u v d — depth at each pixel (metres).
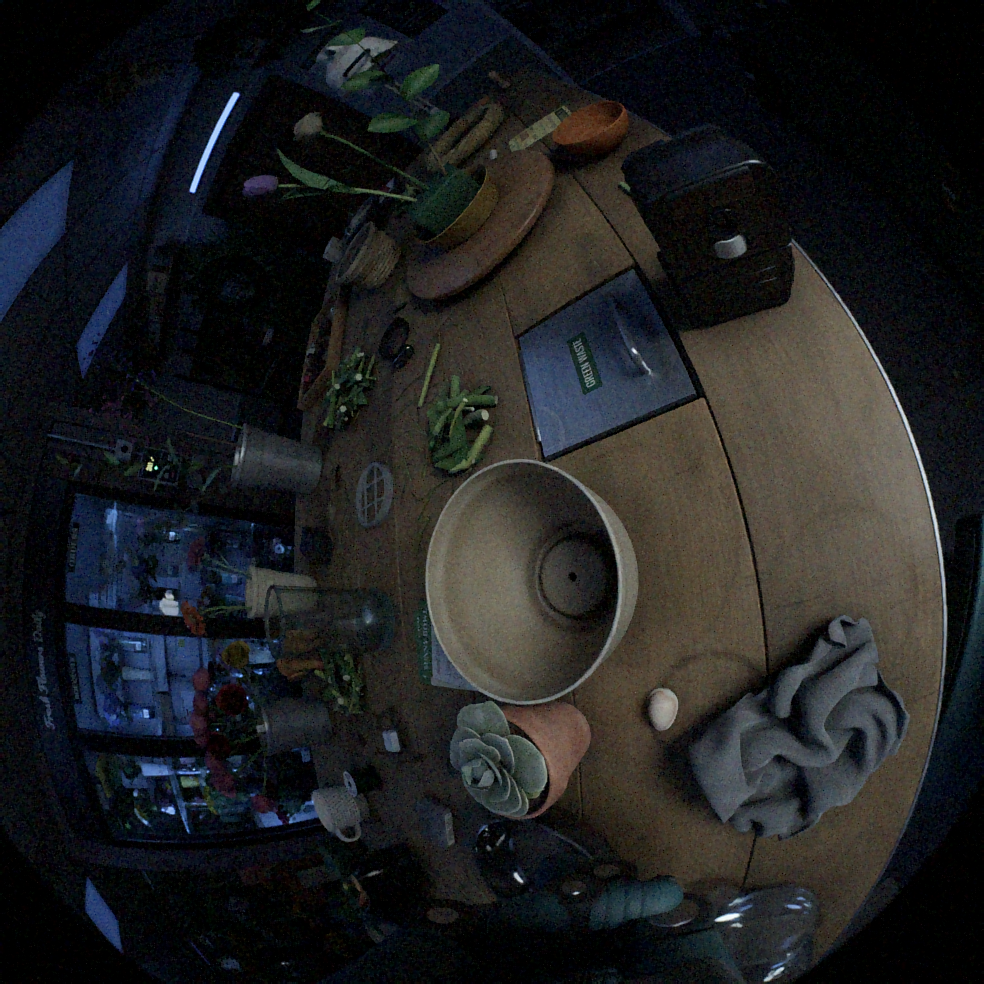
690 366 0.262
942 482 0.371
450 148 0.693
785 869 0.086
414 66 1.324
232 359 4.302
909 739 0.063
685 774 0.193
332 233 2.949
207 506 1.879
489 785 0.206
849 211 0.490
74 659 0.915
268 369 4.332
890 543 0.123
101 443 1.378
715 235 0.147
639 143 0.286
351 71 0.262
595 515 0.271
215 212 2.147
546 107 0.433
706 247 0.159
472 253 0.436
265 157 1.859
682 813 0.180
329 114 1.650
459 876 0.316
